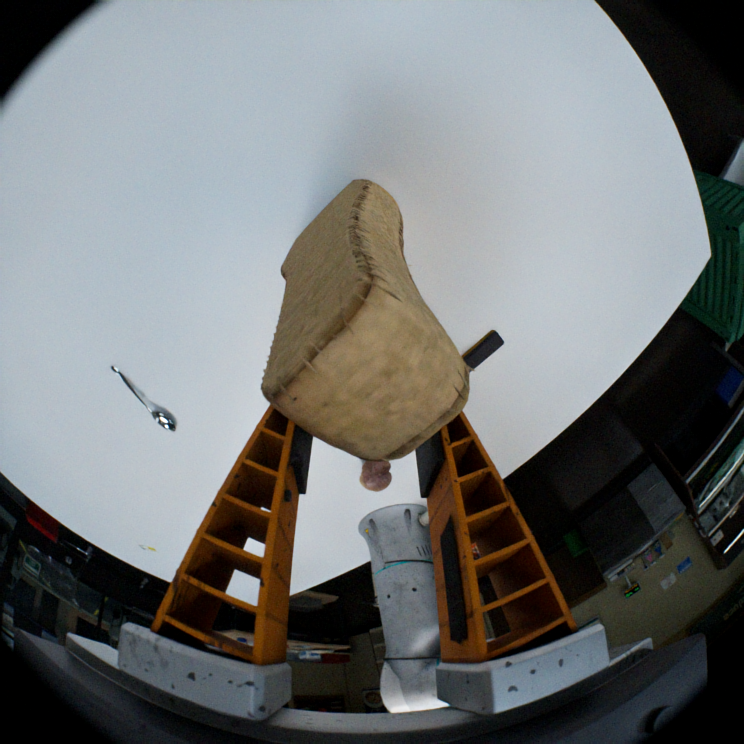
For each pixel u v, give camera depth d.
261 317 0.356
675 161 0.271
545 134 0.270
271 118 0.238
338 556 0.697
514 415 0.504
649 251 0.366
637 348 0.475
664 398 2.132
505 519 0.061
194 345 0.359
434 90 0.239
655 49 0.486
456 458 0.077
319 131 0.255
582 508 2.940
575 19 0.151
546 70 0.217
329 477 0.520
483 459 0.070
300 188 0.286
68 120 0.149
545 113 0.253
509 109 0.253
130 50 0.128
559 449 2.115
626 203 0.321
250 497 0.069
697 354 1.926
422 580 0.468
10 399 0.327
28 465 0.428
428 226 0.326
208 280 0.321
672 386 2.068
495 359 0.435
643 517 2.348
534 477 2.259
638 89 0.206
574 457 2.235
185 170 0.248
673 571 1.901
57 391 0.349
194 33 0.148
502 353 0.431
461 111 0.255
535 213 0.327
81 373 0.344
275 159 0.264
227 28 0.157
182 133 0.223
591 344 0.449
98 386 0.362
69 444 0.411
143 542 0.619
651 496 2.404
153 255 0.290
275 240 0.311
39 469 0.439
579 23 0.154
